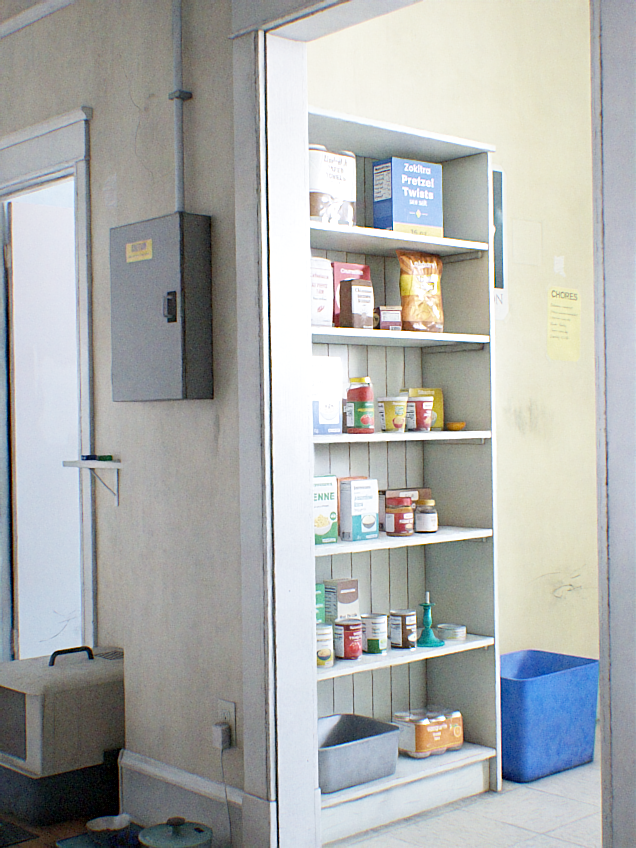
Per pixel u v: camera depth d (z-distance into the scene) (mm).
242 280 3048
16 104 4495
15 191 4608
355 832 3339
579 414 4529
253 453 3025
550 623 4403
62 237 4964
